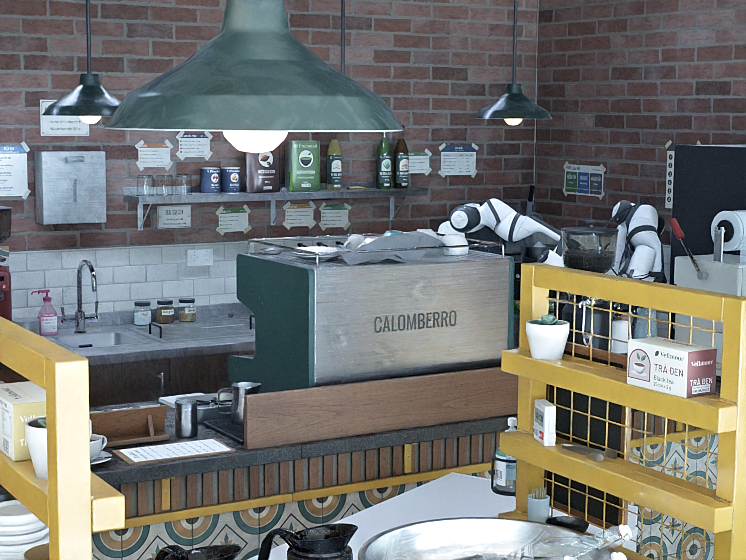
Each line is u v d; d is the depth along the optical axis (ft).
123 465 11.220
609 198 20.986
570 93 21.657
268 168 19.509
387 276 12.607
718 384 14.823
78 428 4.952
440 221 21.735
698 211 16.494
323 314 12.294
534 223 16.282
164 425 12.661
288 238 13.720
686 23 19.312
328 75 3.608
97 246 18.793
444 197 21.721
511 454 8.226
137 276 19.139
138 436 11.996
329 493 12.362
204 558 5.876
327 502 12.397
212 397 13.388
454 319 13.063
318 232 20.592
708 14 18.919
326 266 12.417
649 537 14.581
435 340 12.974
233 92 3.422
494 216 16.343
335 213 20.696
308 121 3.409
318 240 20.603
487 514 10.830
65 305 18.642
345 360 12.472
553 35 21.955
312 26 20.131
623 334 14.983
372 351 12.615
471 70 21.717
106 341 18.262
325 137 20.468
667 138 19.788
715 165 16.201
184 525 11.665
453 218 16.451
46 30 18.067
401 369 12.808
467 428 12.886
